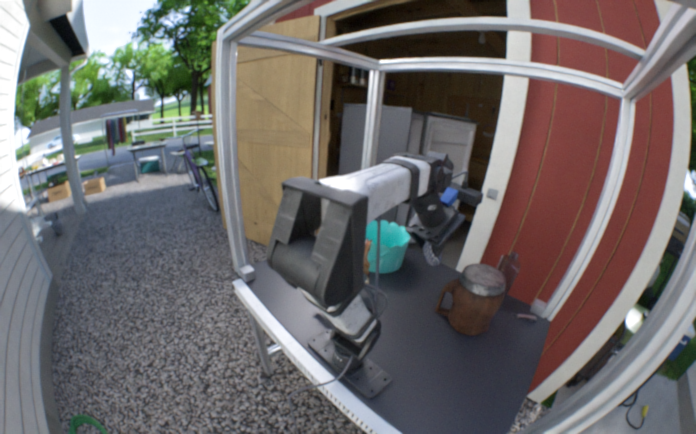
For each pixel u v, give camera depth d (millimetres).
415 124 1895
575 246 691
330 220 220
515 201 843
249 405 899
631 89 230
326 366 476
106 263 1682
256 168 1917
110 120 4215
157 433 632
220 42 450
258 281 728
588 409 108
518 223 853
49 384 489
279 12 316
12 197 711
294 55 1398
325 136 1657
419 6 1929
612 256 578
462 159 2080
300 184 245
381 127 1557
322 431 819
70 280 1361
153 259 1854
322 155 1706
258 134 1765
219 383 980
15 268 640
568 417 125
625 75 371
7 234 608
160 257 1896
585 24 398
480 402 378
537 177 765
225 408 860
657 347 66
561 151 664
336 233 216
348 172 1795
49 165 2578
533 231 812
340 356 440
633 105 284
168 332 1208
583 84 375
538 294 840
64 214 2435
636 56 141
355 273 251
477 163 2473
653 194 413
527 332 548
